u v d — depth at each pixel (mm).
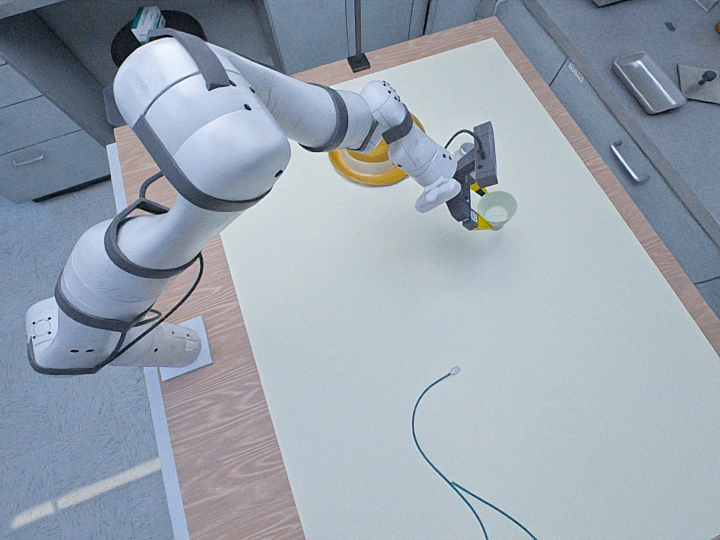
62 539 1296
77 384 1483
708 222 743
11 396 1468
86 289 299
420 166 523
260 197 259
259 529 622
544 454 656
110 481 1361
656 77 848
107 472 1371
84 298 308
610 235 804
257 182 228
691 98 829
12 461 1385
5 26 1166
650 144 803
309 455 659
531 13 1010
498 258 788
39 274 1650
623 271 775
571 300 754
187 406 691
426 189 560
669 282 769
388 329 736
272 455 661
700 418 674
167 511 1326
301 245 802
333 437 669
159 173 298
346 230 813
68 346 370
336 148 387
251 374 711
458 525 619
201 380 708
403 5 1479
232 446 667
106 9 1472
